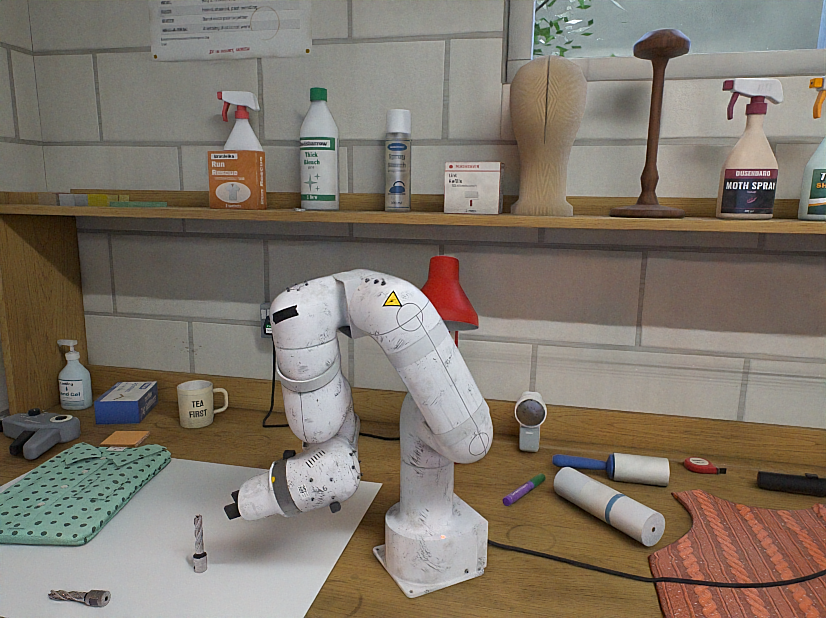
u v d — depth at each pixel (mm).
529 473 1216
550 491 1142
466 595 839
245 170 1282
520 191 1196
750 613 801
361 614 798
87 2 1479
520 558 928
